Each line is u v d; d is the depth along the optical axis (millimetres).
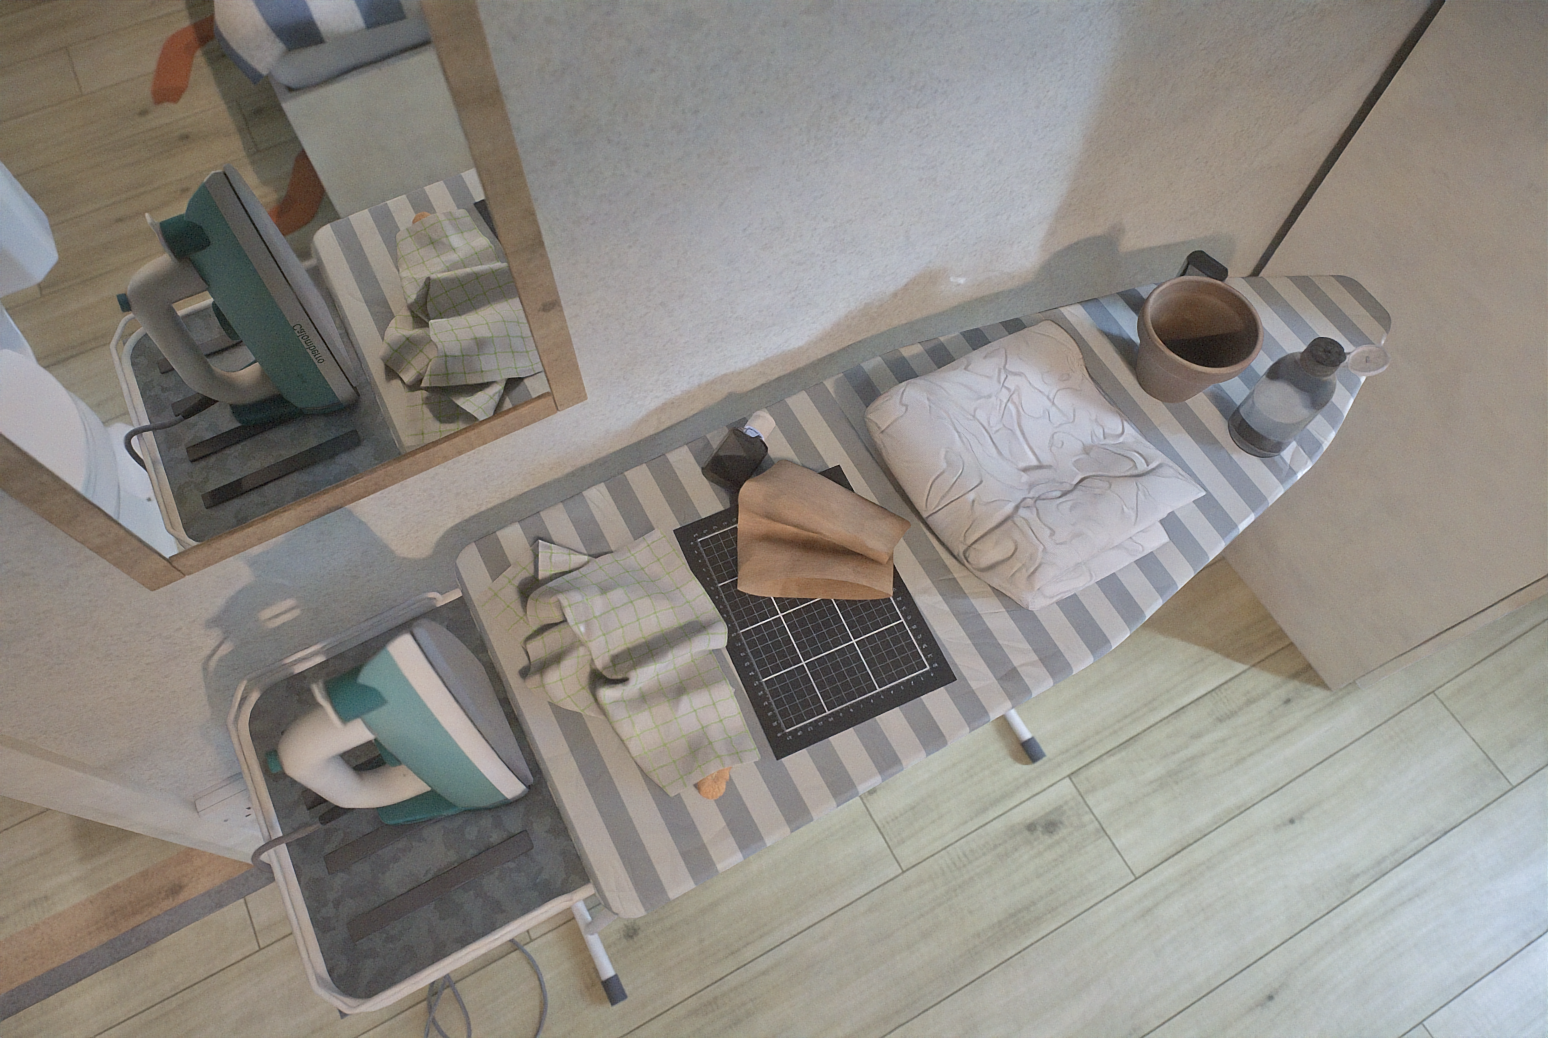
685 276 895
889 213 970
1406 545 1519
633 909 836
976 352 1027
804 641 935
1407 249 1300
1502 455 1307
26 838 1699
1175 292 1015
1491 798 1743
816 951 1631
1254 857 1698
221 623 980
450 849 866
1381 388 1434
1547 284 1158
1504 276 1200
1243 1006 1599
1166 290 1005
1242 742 1784
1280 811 1732
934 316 1186
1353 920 1655
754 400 1139
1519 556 1350
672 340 966
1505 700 1819
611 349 930
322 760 706
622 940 1637
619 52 666
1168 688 1826
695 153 777
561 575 955
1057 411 1023
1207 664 1846
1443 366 1328
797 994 1603
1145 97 1022
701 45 694
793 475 972
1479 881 1683
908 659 928
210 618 964
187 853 1691
